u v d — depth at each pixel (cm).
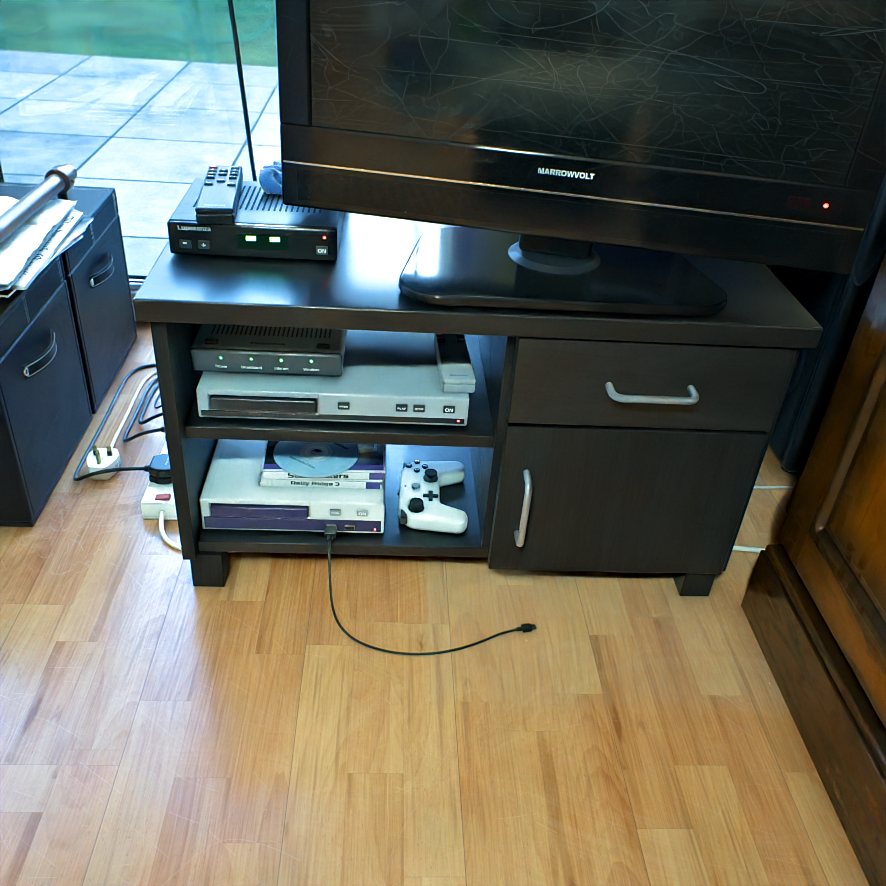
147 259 212.5
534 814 94.2
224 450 124.0
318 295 96.3
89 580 119.4
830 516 100.7
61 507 132.0
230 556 125.3
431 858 89.3
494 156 94.7
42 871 85.5
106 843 88.3
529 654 113.4
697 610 122.4
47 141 288.6
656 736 103.9
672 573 127.8
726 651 116.2
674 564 118.4
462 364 110.4
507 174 95.5
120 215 236.2
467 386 107.7
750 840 93.3
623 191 94.4
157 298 93.0
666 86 88.2
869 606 93.0
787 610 109.5
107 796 92.6
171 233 100.9
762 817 95.7
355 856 88.9
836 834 94.6
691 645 116.7
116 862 86.7
